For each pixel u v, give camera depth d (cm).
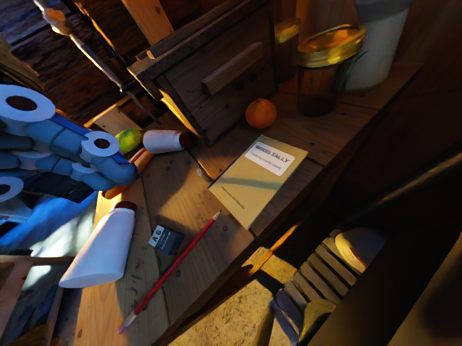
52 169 13.5
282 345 57.9
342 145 17.9
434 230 17.9
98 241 17.2
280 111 26.6
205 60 18.8
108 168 11.3
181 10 44.0
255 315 65.9
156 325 13.9
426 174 24.9
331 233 59.0
